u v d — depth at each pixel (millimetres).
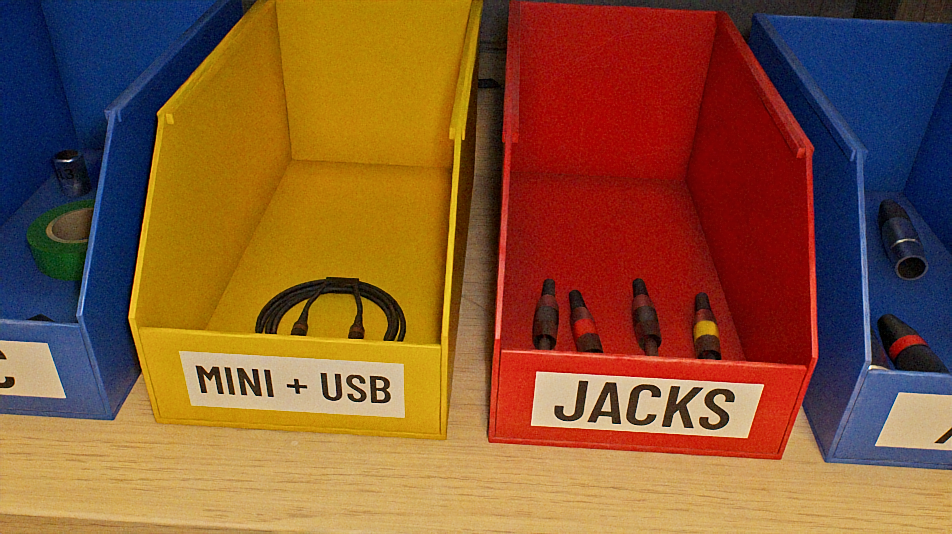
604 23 542
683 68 557
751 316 436
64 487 360
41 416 394
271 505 356
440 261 508
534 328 444
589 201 576
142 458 375
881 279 510
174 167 391
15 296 463
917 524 361
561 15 540
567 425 381
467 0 537
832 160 398
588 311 454
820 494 373
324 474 371
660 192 591
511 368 363
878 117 571
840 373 376
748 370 358
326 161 610
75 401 386
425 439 391
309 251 511
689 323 466
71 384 380
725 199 498
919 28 535
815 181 418
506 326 458
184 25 555
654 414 374
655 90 567
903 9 699
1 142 517
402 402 377
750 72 452
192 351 365
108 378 384
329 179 588
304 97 581
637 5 849
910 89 558
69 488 360
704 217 546
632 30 544
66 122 592
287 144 596
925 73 552
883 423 372
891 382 358
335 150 604
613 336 454
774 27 538
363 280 488
